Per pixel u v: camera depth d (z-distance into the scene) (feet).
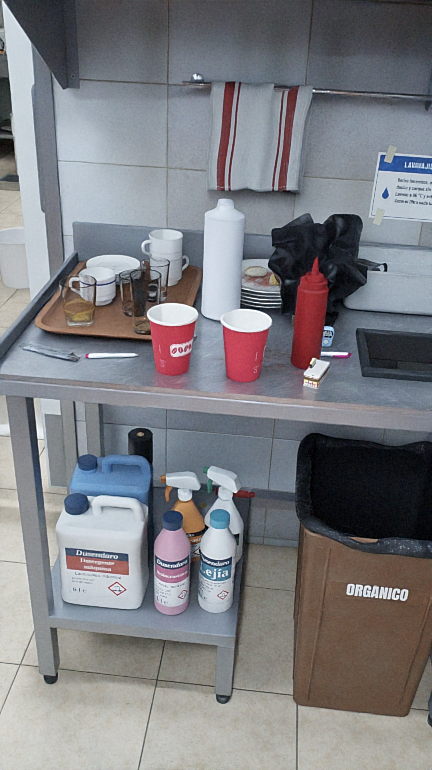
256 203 5.535
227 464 6.762
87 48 5.114
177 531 5.064
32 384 4.200
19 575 6.699
